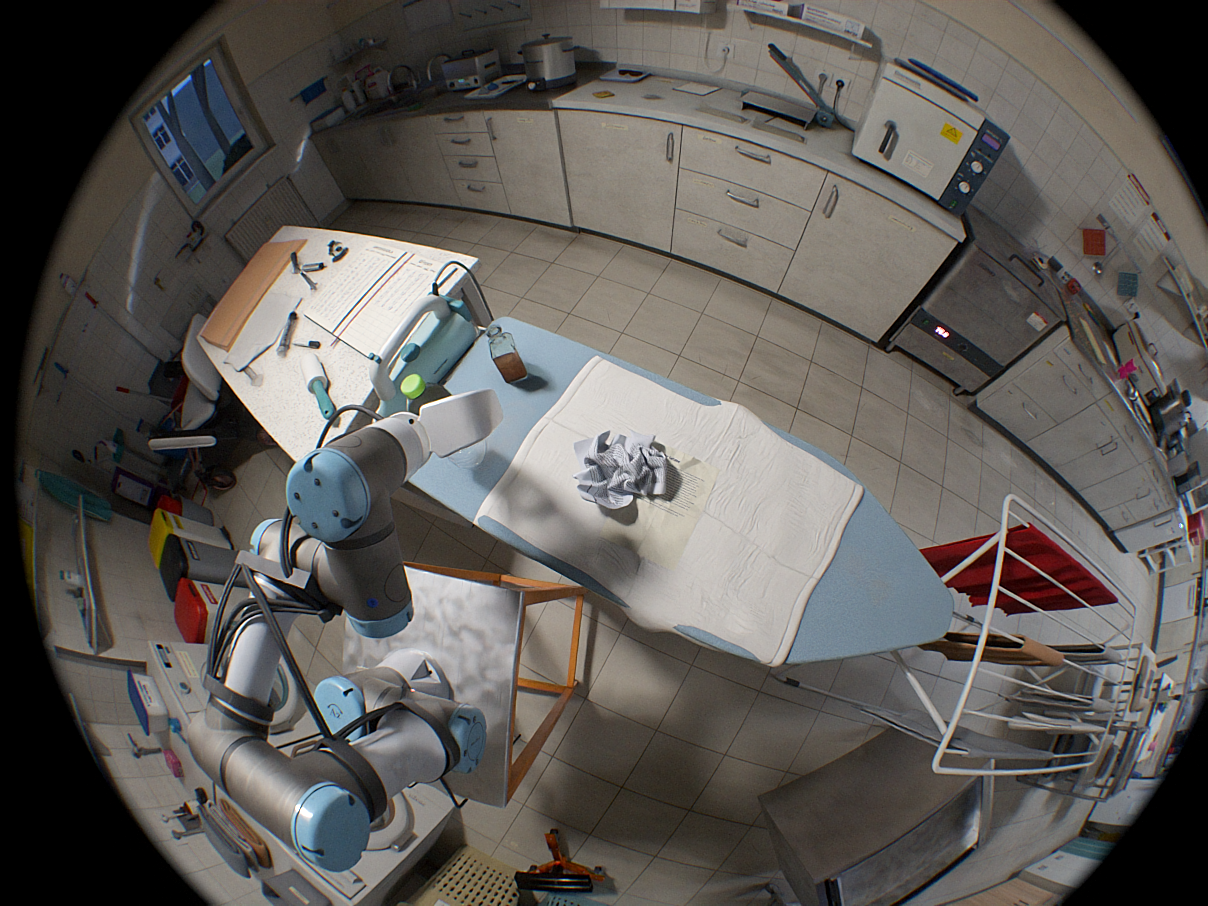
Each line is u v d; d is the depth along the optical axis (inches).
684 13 35.73
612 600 21.22
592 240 78.91
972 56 17.02
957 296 46.76
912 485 59.46
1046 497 57.76
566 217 72.84
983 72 18.34
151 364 44.32
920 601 20.34
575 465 23.62
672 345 68.57
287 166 60.74
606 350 68.16
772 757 44.72
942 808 21.35
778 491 23.01
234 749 4.03
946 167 30.59
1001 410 56.84
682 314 71.14
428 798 37.53
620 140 51.02
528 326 27.35
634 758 45.35
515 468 23.52
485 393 14.48
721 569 21.36
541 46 38.32
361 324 28.69
